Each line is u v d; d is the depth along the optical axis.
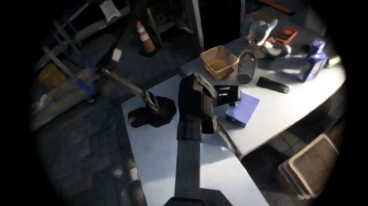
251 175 0.897
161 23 1.856
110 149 1.235
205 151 0.683
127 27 0.443
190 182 0.224
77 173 1.165
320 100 0.545
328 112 0.984
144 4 0.417
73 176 1.155
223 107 0.634
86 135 1.385
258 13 1.659
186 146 0.255
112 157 1.186
